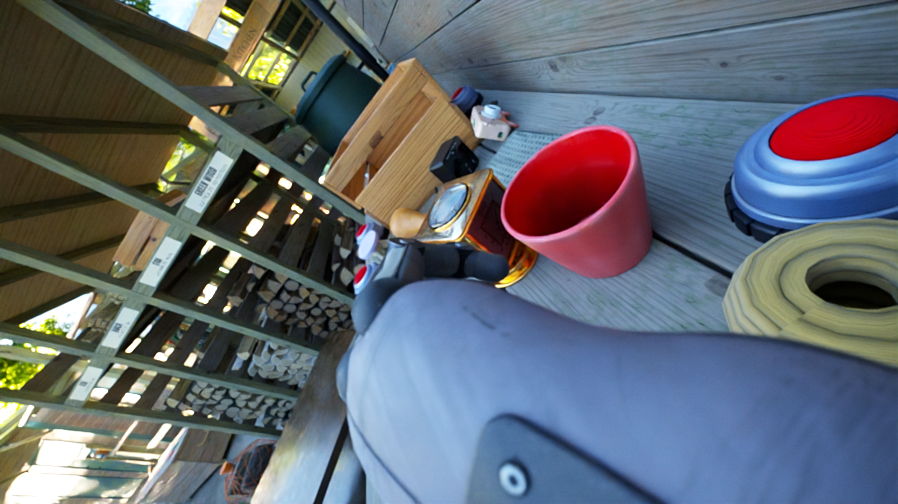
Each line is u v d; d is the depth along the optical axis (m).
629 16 0.271
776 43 0.200
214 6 2.664
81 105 1.172
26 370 17.607
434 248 0.094
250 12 3.046
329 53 5.071
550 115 0.444
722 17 0.213
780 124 0.160
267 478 1.265
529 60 0.482
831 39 0.177
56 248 1.562
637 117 0.311
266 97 1.688
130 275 1.520
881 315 0.095
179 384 1.860
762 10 0.192
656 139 0.279
